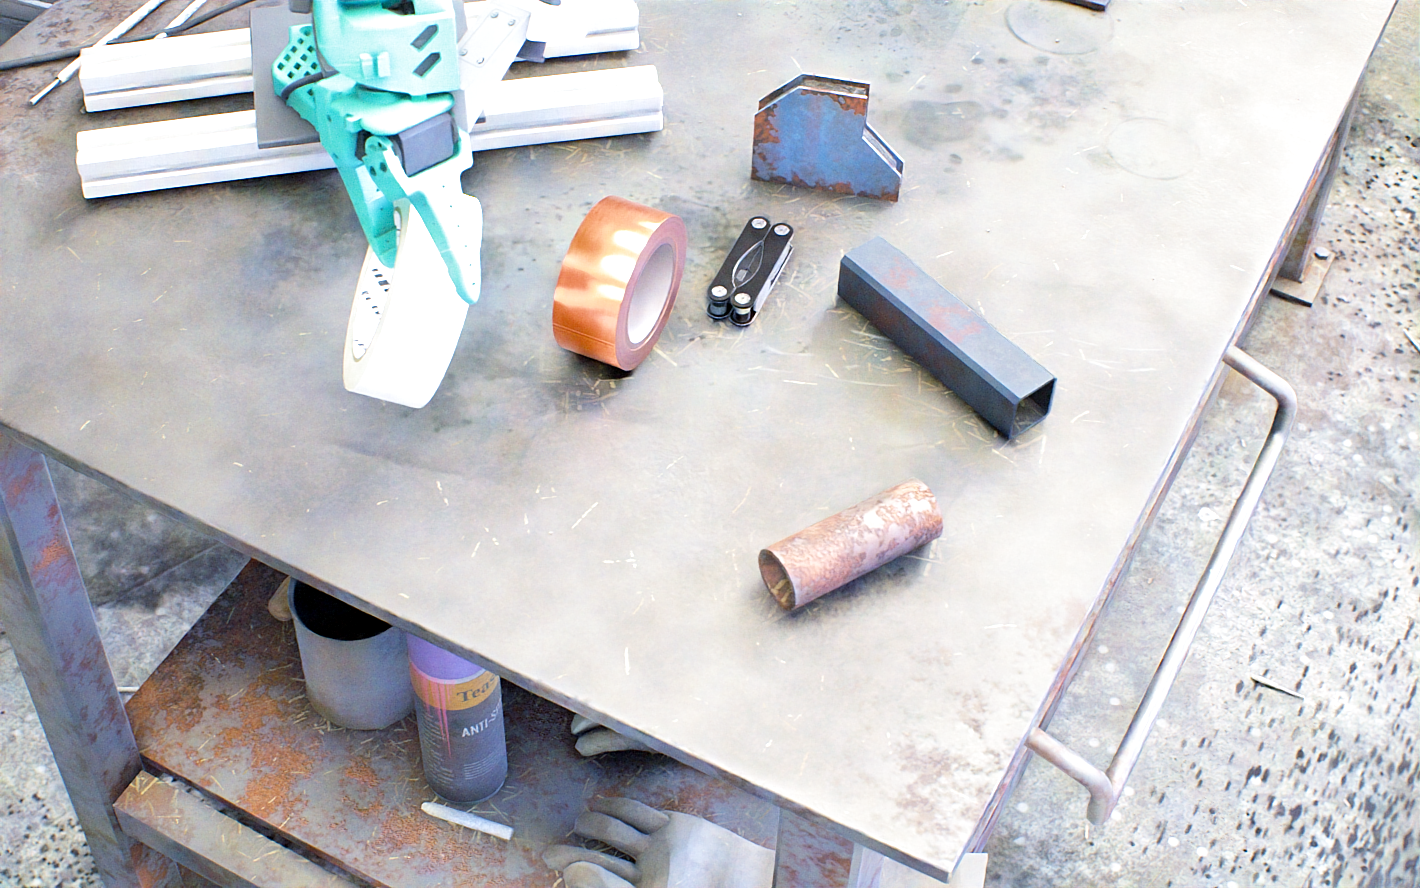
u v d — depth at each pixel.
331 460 1.095
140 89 1.275
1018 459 1.108
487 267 1.196
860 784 0.969
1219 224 1.239
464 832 1.598
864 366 1.151
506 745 1.654
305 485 1.083
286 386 1.130
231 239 1.208
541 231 1.218
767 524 1.073
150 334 1.154
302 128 1.214
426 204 0.954
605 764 1.644
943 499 1.087
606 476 1.092
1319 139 1.298
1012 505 1.086
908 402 1.133
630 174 1.254
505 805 1.616
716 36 1.349
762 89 1.312
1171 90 1.326
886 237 1.222
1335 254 2.417
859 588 1.047
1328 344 2.315
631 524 1.071
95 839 1.680
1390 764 1.934
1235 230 1.236
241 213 1.223
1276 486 2.170
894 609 1.038
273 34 1.276
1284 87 1.333
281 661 1.702
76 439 1.100
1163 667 1.148
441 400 1.126
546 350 1.153
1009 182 1.259
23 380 1.128
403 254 0.984
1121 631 2.037
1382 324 2.340
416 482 1.086
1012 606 1.041
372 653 1.588
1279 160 1.282
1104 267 1.210
